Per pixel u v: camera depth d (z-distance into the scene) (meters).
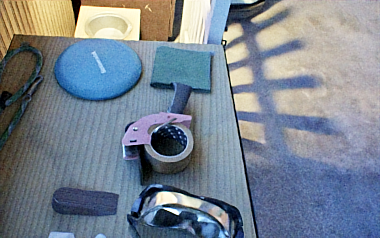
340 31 2.219
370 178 1.552
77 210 0.630
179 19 2.111
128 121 0.779
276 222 1.374
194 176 0.712
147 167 0.712
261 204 1.415
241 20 2.175
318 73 1.948
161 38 1.891
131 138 0.679
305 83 1.885
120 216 0.643
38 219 0.623
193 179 0.707
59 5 1.582
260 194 1.442
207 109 0.826
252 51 2.002
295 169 1.537
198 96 0.849
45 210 0.635
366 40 2.190
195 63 0.905
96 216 0.638
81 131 0.749
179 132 0.723
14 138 0.720
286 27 2.182
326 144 1.643
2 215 0.621
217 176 0.718
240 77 1.858
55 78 0.833
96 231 0.621
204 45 0.969
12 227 0.610
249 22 2.171
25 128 0.738
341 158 1.602
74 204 0.626
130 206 0.657
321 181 1.514
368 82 1.947
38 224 0.618
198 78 0.871
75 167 0.694
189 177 0.709
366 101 1.852
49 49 0.892
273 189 1.463
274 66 1.943
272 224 1.367
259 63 1.945
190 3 1.660
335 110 1.786
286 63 1.970
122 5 1.714
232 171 0.729
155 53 0.916
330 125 1.719
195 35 1.531
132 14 1.604
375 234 1.389
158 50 0.917
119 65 0.852
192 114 0.812
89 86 0.800
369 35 2.228
